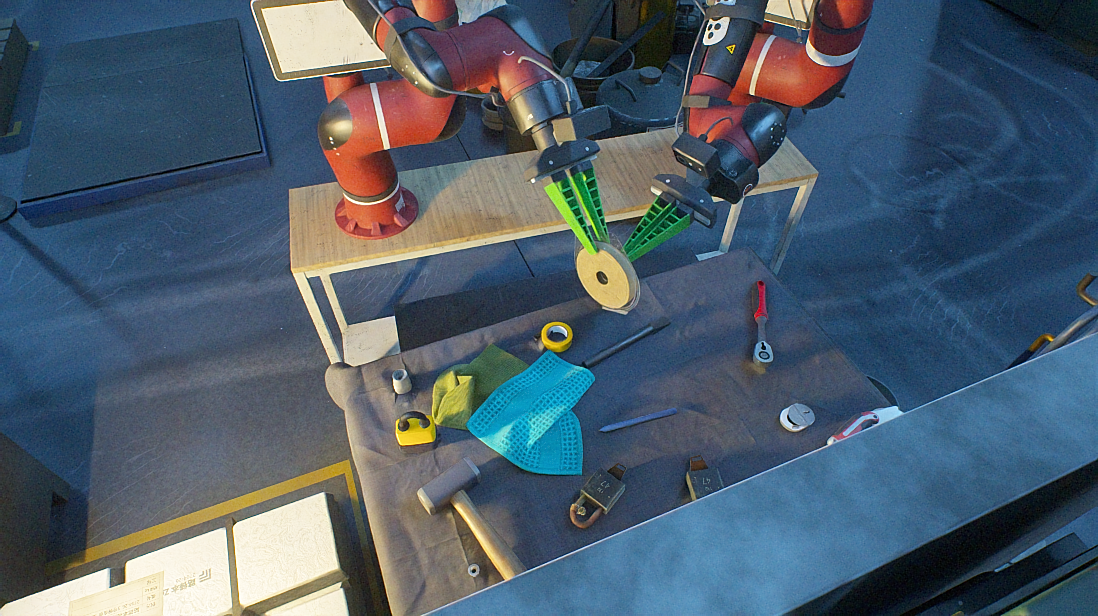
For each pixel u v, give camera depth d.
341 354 2.207
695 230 2.646
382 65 1.318
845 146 3.048
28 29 3.713
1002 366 2.207
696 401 1.136
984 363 2.215
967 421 0.679
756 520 0.605
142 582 1.411
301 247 1.535
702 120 1.133
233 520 1.526
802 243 2.602
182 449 1.963
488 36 0.882
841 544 0.591
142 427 2.011
